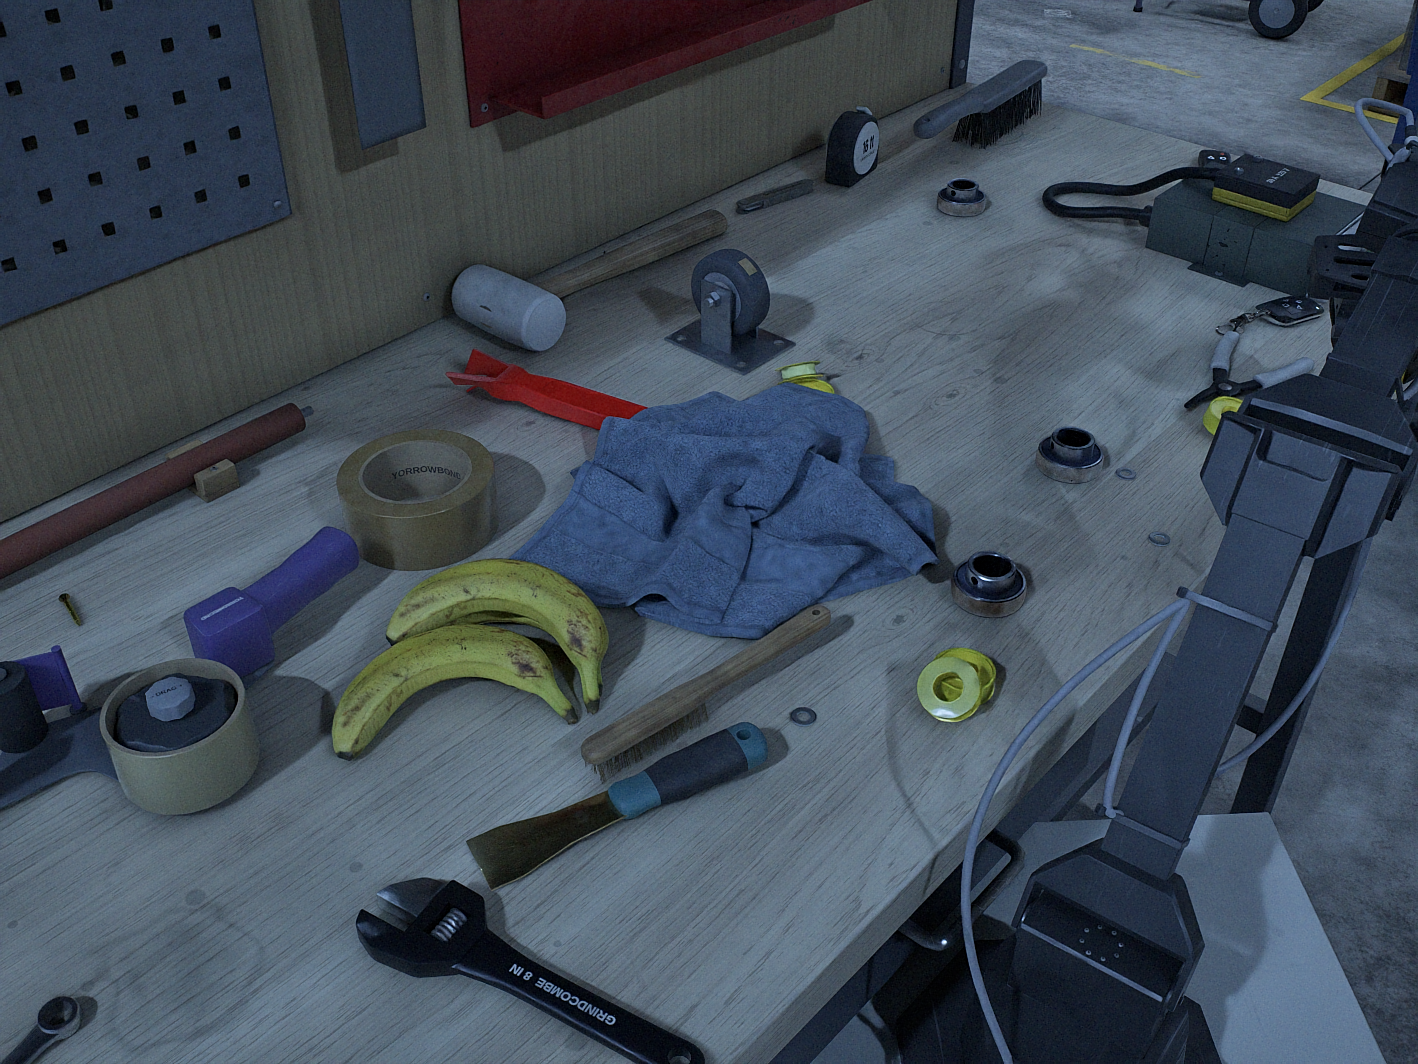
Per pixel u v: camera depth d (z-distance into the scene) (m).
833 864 0.783
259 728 0.871
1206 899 0.995
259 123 1.052
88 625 0.950
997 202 1.508
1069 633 0.940
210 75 1.005
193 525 1.042
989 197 1.519
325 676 0.909
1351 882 1.885
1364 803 2.000
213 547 1.020
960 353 1.244
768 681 0.904
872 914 0.756
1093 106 4.277
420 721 0.875
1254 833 1.044
